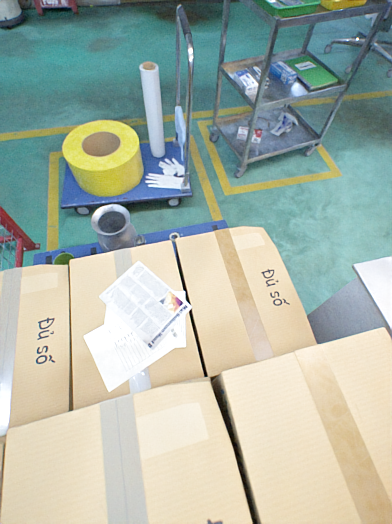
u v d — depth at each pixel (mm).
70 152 1383
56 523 325
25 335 661
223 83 2384
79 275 743
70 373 628
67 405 594
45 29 2718
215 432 377
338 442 378
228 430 464
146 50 2605
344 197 1779
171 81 2361
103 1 3040
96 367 631
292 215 1684
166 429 376
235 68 1596
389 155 2009
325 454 371
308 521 336
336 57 2714
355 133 2120
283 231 1620
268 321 705
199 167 1853
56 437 366
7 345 647
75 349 648
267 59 1183
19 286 720
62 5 2830
